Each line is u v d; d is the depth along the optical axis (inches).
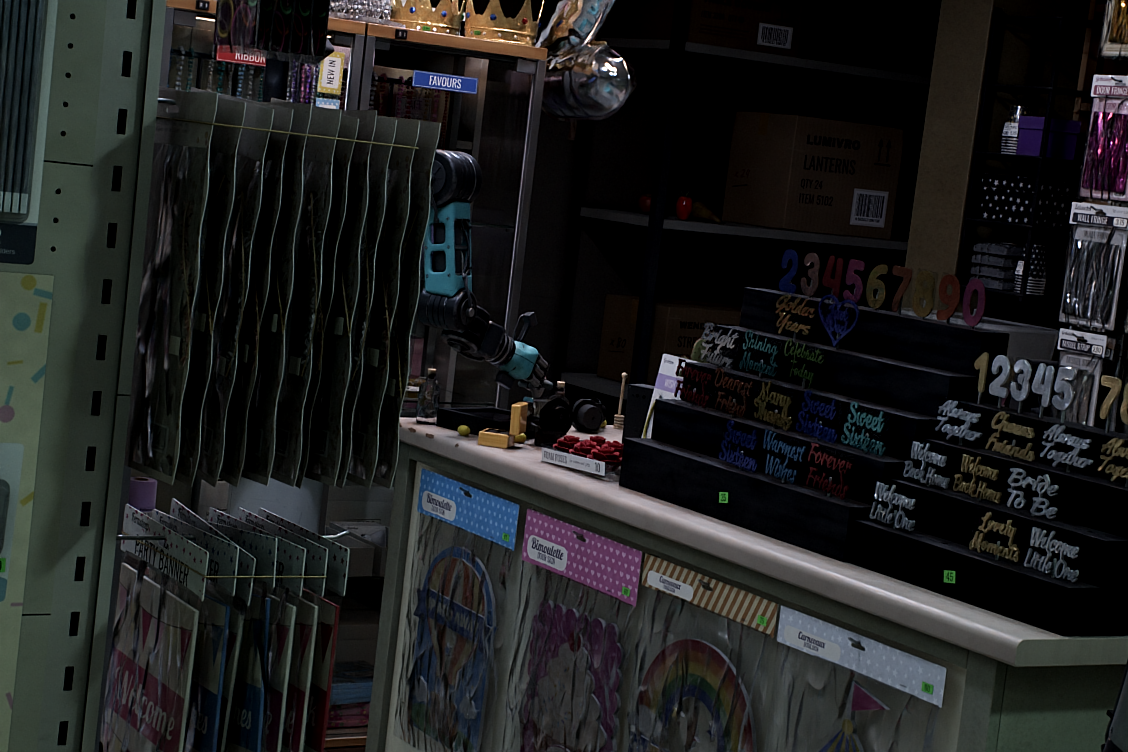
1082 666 114.54
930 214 238.98
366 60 176.76
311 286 80.73
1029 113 232.63
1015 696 112.42
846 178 298.94
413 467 163.12
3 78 71.26
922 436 126.67
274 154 79.66
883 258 326.30
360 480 83.41
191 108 78.91
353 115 81.84
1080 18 239.17
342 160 80.87
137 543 84.66
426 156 82.47
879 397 132.08
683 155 305.23
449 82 181.19
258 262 80.23
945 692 115.49
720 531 130.58
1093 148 175.27
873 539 123.35
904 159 325.52
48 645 79.65
